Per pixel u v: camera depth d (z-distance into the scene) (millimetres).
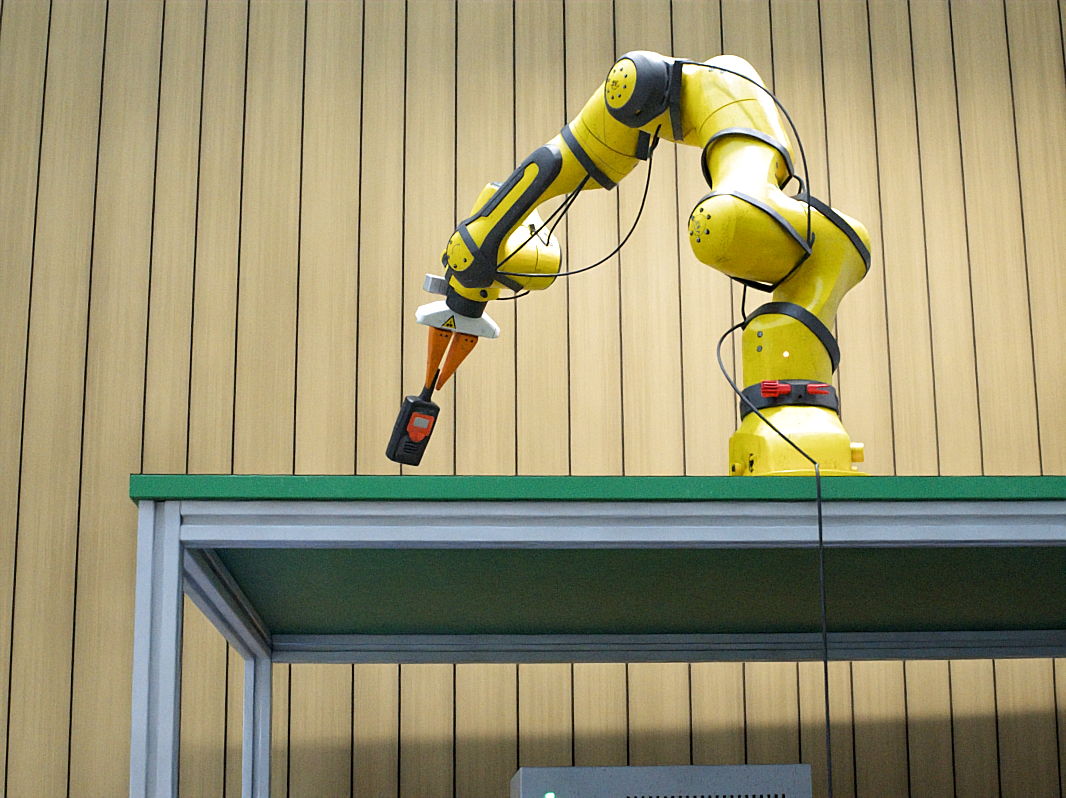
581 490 2162
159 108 3781
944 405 3680
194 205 3727
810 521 2189
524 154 3776
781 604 3028
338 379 3651
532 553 2519
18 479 3581
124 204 3722
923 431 3666
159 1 3831
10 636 3508
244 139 3770
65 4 3823
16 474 3584
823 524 2189
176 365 3647
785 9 3874
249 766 3277
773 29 3862
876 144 3815
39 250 3694
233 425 3628
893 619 3233
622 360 3682
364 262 3710
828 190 3787
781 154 2445
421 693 3511
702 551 2518
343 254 3713
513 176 2782
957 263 3752
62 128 3757
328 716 3494
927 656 3392
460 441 3630
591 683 3526
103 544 3557
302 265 3704
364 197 3743
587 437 3640
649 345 3689
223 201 3731
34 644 3506
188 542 2142
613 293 3712
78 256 3693
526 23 3846
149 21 3820
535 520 2171
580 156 2736
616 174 2761
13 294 3670
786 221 2358
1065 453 3665
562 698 3517
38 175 3738
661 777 2579
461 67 3817
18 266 3684
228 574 2639
